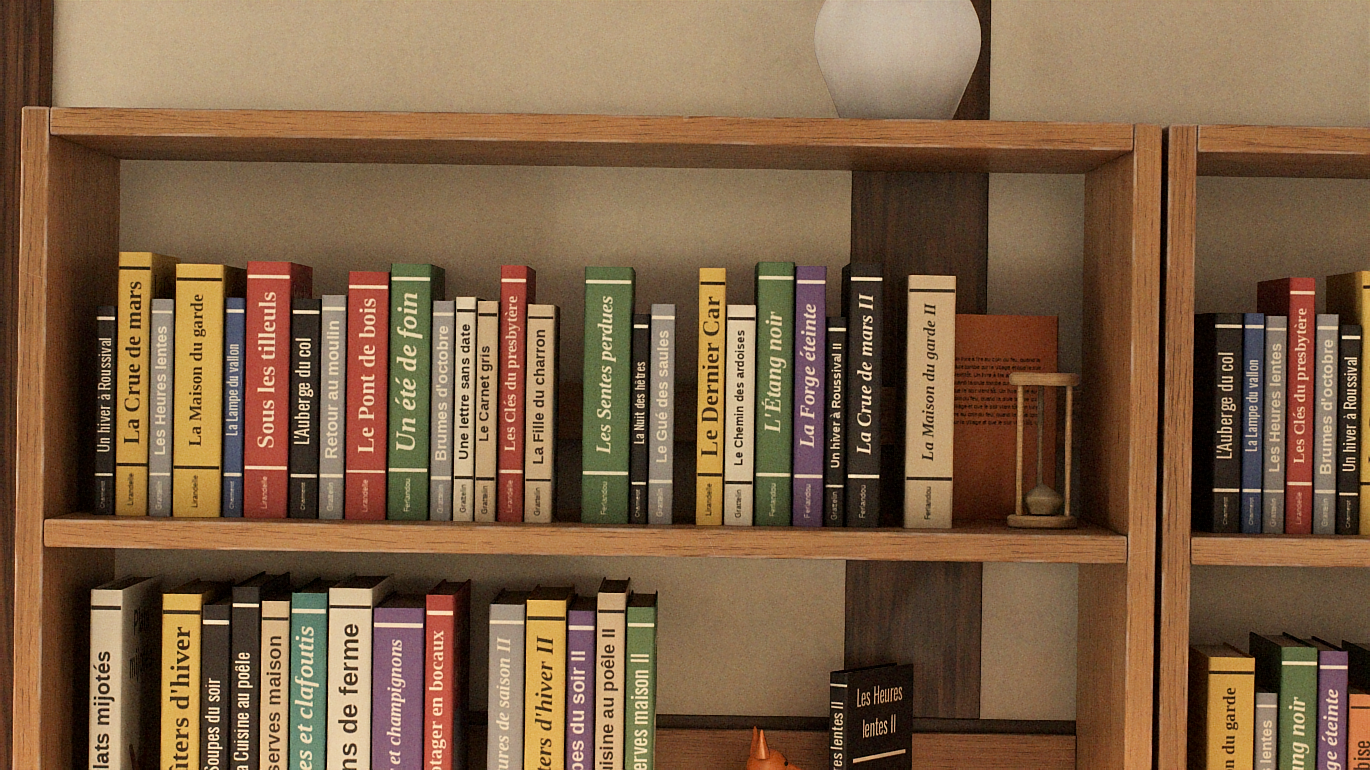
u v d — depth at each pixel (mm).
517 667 2426
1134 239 2357
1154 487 2357
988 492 2584
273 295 2423
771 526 2415
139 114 2359
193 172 2673
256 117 2359
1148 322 2356
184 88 2673
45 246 2360
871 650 2671
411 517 2423
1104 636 2481
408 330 2423
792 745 2647
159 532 2360
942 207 2669
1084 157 2440
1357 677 2495
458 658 2479
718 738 2647
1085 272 2639
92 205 2535
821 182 2671
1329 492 2421
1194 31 2669
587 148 2427
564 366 2672
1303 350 2421
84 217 2503
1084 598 2611
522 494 2427
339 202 2673
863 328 2420
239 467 2427
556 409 2487
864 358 2420
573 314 2672
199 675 2428
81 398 2502
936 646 2671
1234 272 2670
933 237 2670
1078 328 2670
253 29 2672
